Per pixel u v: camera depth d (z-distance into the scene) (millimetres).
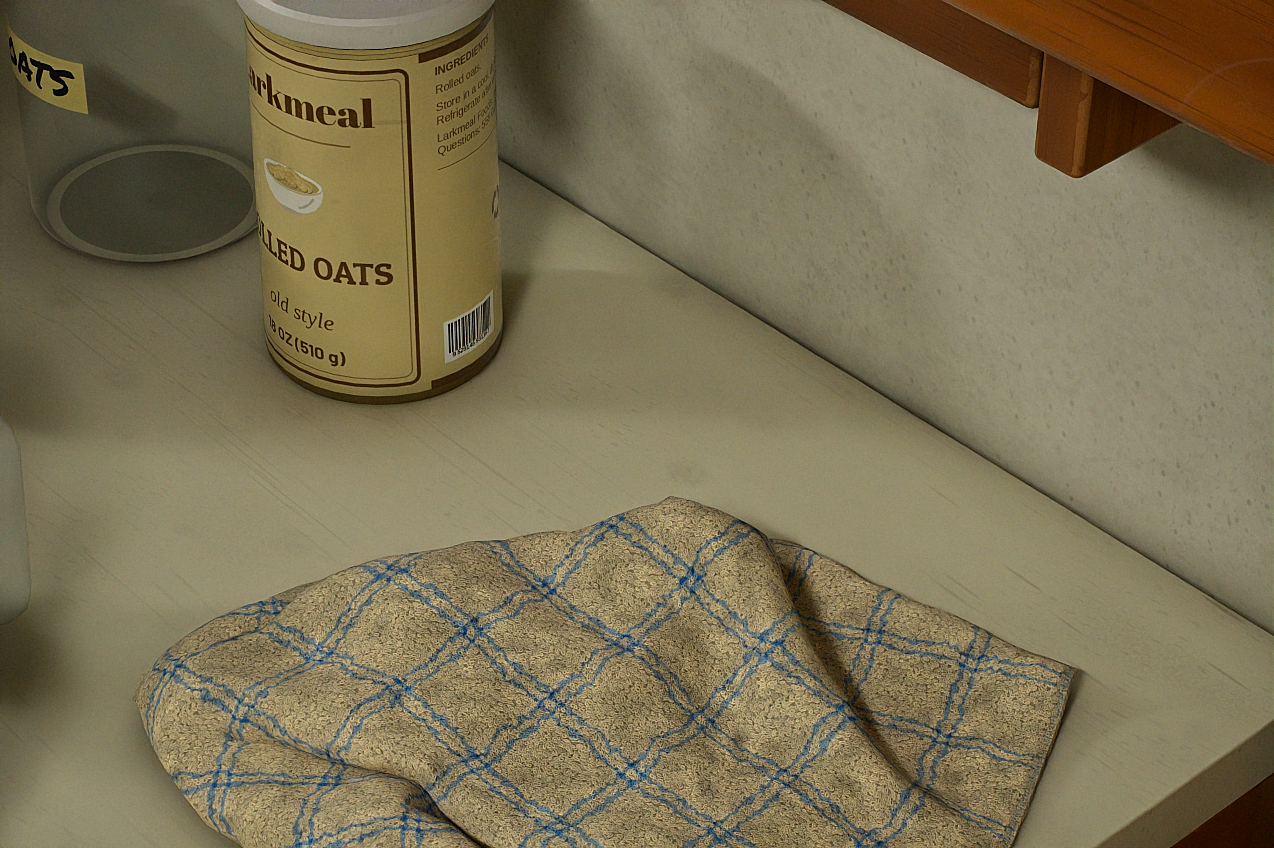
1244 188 1105
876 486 1253
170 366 1313
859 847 1075
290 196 1244
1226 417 1158
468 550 1127
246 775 1085
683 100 1327
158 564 1210
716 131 1319
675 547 1128
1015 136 1182
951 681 1149
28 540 1221
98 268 1371
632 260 1380
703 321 1343
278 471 1257
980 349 1247
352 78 1200
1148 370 1179
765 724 1105
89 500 1241
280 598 1152
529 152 1429
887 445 1274
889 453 1270
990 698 1142
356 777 1080
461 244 1263
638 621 1118
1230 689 1158
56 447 1268
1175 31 580
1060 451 1236
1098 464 1222
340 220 1239
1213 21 572
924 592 1200
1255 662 1170
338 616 1110
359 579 1118
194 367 1313
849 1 933
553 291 1360
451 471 1258
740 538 1133
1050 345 1215
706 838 1059
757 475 1258
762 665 1112
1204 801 1135
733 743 1101
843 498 1246
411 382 1286
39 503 1239
